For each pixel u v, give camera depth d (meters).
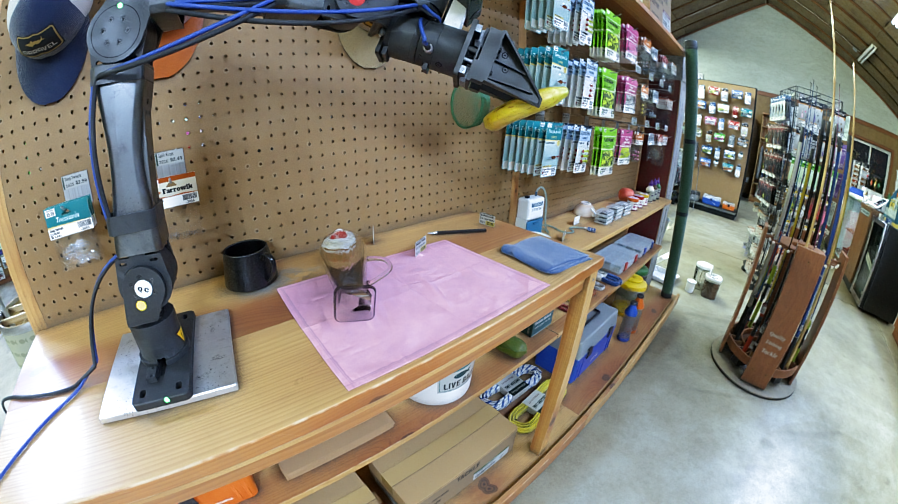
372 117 0.697
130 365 0.324
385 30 0.345
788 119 1.593
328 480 0.605
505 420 0.954
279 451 0.322
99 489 0.174
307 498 0.698
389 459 0.823
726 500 0.743
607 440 1.095
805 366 1.234
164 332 0.320
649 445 1.042
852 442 0.672
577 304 0.730
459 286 0.571
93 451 0.208
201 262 0.556
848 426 0.761
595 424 1.173
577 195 1.398
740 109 3.704
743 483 0.777
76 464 0.185
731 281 2.250
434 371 0.453
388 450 0.699
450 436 0.899
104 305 0.442
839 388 0.995
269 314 0.478
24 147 0.274
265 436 0.283
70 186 0.355
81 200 0.328
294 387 0.348
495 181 1.020
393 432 0.736
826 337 1.413
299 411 0.317
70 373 0.292
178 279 0.533
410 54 0.375
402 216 0.837
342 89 0.632
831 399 0.957
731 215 4.009
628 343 1.452
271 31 0.500
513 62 0.364
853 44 2.280
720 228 3.598
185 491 0.252
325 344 0.421
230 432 0.279
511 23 0.854
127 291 0.275
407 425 0.758
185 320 0.412
